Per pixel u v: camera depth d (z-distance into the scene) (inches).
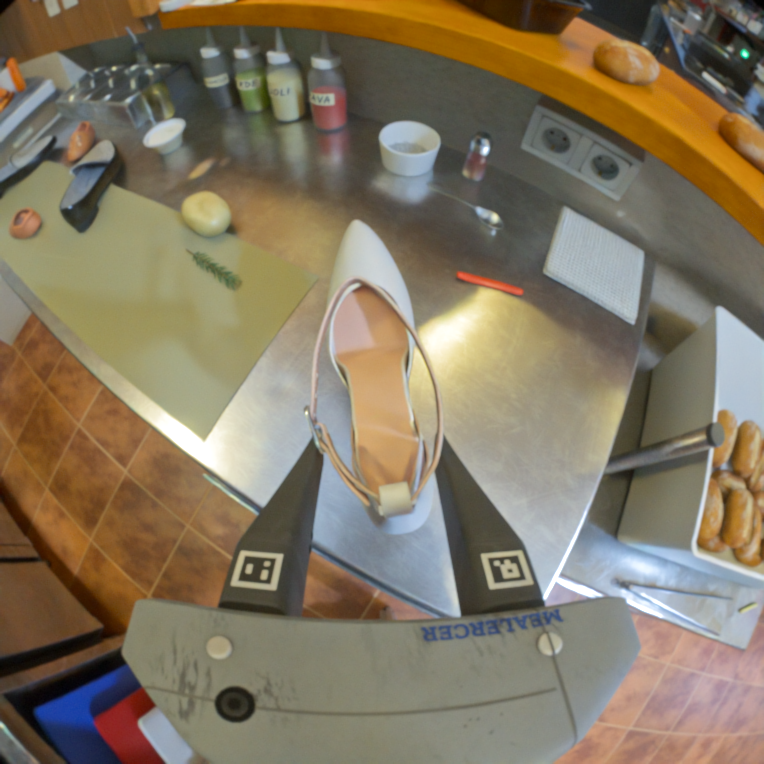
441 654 2.64
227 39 19.52
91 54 23.01
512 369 17.35
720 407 22.94
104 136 22.82
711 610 18.33
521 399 16.93
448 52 12.80
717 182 10.61
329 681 2.40
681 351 20.01
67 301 17.68
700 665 40.38
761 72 33.58
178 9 13.80
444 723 2.08
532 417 16.69
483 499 4.91
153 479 48.64
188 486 48.70
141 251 18.72
